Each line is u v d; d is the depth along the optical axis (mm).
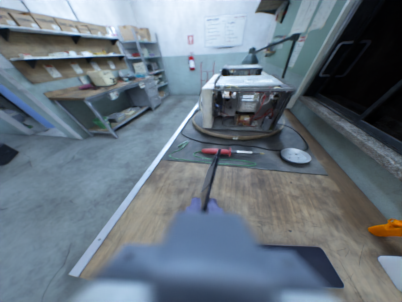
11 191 1469
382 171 375
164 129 2514
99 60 2400
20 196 1408
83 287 823
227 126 679
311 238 322
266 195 422
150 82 3027
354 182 448
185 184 473
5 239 1070
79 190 1436
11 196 1414
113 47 2635
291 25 1155
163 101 4031
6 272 900
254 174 495
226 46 3189
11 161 1921
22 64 1536
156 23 3119
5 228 1141
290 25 1178
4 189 1497
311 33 817
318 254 290
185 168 539
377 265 277
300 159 530
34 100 1740
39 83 1706
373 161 401
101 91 1965
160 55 3615
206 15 2869
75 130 2191
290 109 985
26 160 1923
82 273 289
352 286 255
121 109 3071
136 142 2182
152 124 2723
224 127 692
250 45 3149
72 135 2296
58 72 1861
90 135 2401
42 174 1668
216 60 3518
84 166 1754
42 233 1094
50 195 1400
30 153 2066
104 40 2438
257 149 613
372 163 402
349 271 272
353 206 380
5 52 1412
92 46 2251
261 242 320
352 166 462
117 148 2065
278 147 618
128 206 414
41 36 1653
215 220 55
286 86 516
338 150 527
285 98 504
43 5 1645
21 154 2056
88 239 1041
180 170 531
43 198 1374
